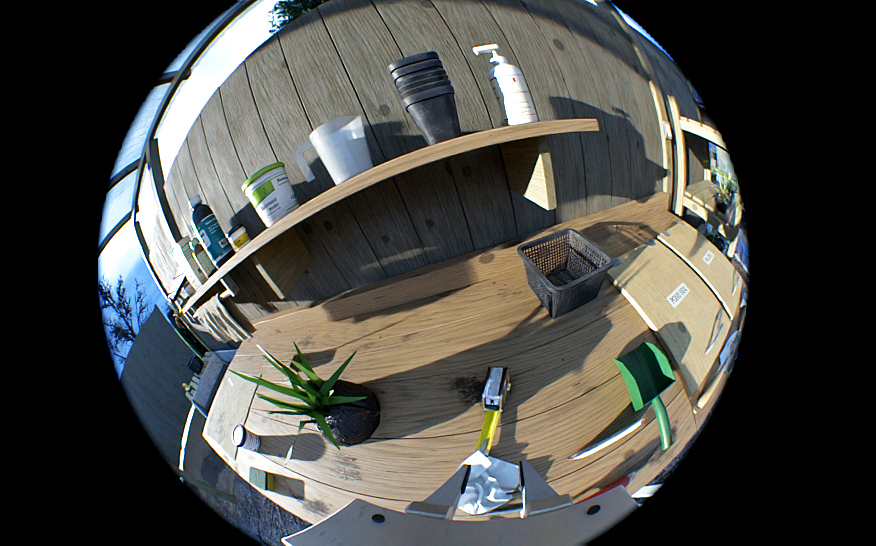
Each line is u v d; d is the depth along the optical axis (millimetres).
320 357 560
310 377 319
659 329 205
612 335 290
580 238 412
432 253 600
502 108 276
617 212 464
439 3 179
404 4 180
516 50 264
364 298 632
